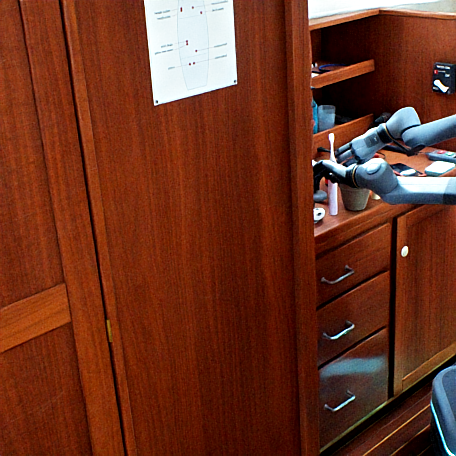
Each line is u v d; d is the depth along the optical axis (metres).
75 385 1.511
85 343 1.493
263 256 1.786
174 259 1.603
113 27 1.369
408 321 2.597
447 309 2.755
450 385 2.458
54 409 1.492
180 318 1.656
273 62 1.653
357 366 2.443
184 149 1.548
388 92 2.937
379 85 2.957
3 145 1.285
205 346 1.730
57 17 1.285
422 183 1.983
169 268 1.600
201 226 1.631
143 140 1.474
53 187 1.360
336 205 2.344
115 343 1.536
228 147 1.627
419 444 2.594
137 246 1.528
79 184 1.395
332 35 3.048
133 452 1.644
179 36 1.469
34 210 1.355
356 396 2.482
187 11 1.467
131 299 1.552
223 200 1.655
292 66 1.671
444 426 2.323
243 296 1.773
